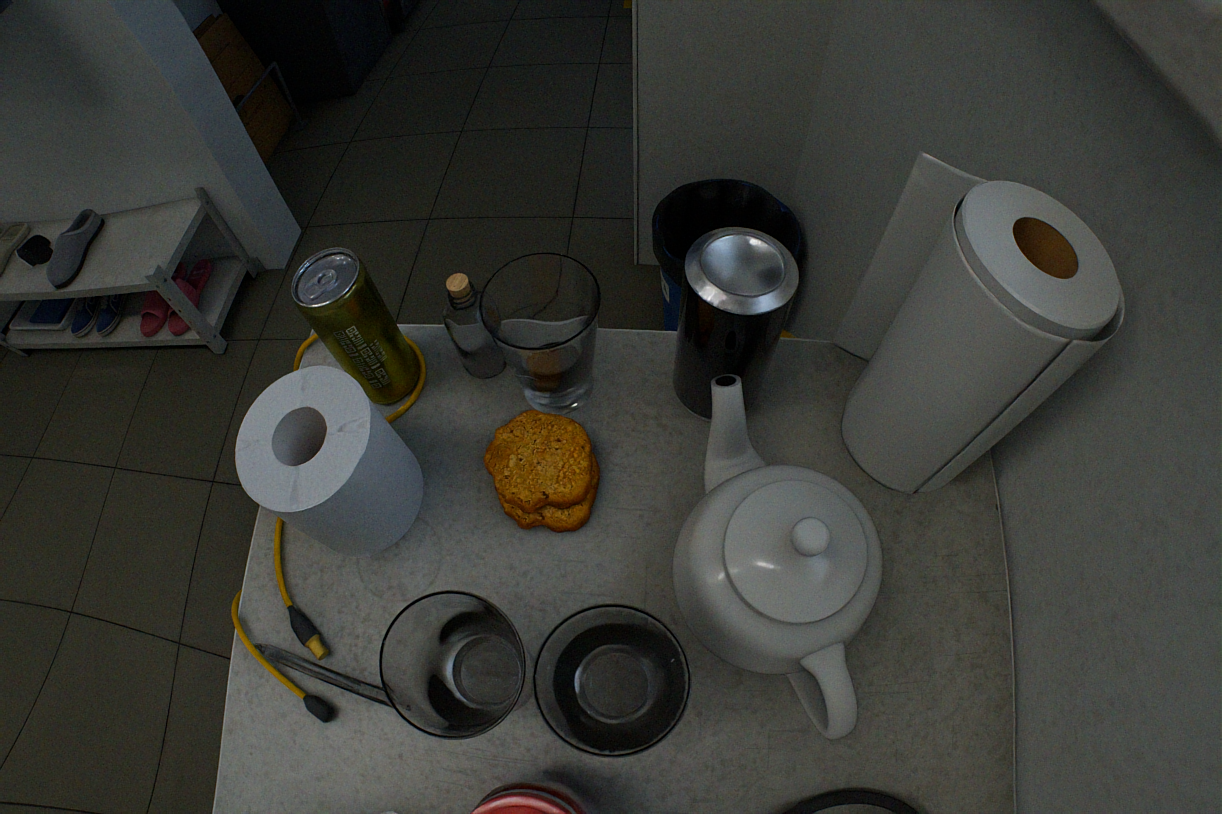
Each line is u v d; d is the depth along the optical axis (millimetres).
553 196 1593
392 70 1962
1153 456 253
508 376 477
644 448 448
